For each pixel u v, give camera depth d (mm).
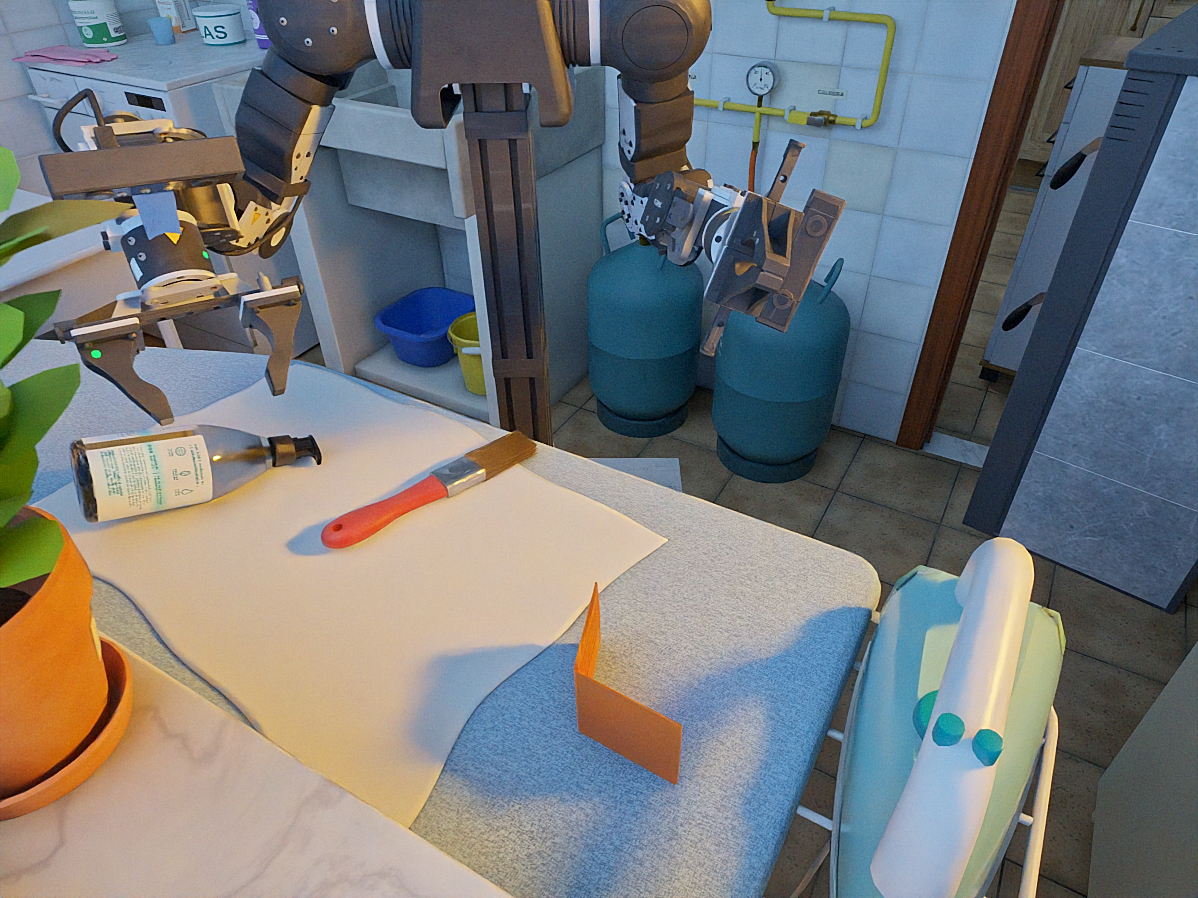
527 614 563
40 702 314
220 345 2424
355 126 1678
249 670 529
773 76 1726
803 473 2006
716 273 616
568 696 510
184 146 556
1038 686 453
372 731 491
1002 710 364
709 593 578
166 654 542
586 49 723
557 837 439
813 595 574
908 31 1591
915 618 490
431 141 1596
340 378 814
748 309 616
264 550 618
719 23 1765
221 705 509
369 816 334
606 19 699
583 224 2115
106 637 412
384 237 2348
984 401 2265
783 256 564
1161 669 1537
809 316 1733
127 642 551
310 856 321
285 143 766
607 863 427
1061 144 1932
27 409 309
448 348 2371
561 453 711
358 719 498
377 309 2414
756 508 1922
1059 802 1331
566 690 514
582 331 2293
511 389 968
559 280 2094
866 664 522
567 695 511
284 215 819
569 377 2309
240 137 782
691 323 1968
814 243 690
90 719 349
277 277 2336
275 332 626
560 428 2194
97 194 536
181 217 603
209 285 600
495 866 427
